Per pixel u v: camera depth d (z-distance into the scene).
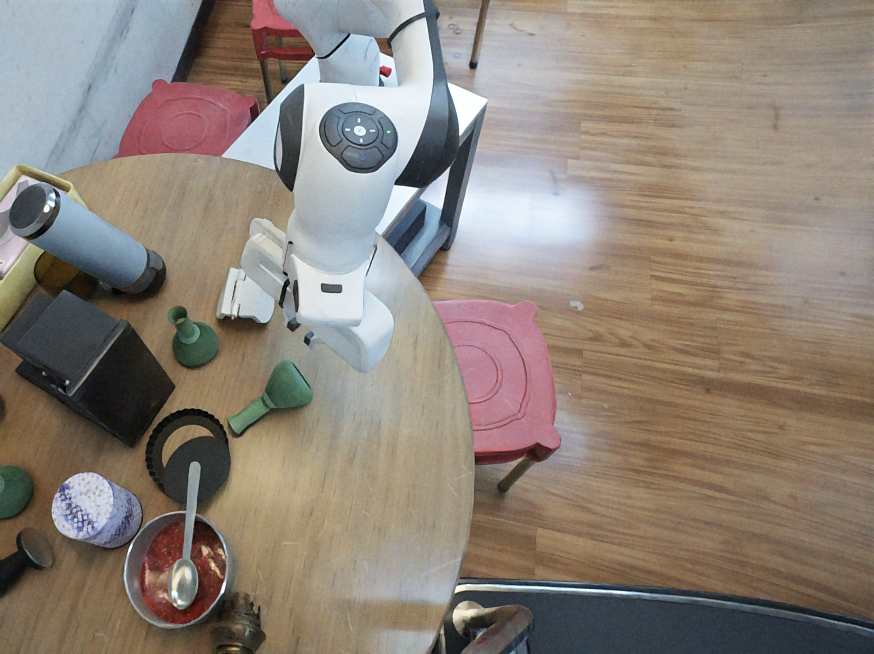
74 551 0.883
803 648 1.146
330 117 0.557
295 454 0.905
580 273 1.799
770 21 2.109
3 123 1.406
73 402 0.962
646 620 1.173
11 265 1.036
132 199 1.145
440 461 0.877
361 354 0.694
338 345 0.726
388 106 0.630
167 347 1.004
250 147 1.392
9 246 1.049
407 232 1.659
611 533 1.500
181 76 2.278
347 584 0.823
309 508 0.870
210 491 0.863
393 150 0.553
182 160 1.171
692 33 2.131
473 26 2.268
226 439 0.916
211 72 2.326
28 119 1.488
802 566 1.442
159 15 2.059
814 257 1.741
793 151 1.890
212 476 0.878
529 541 1.512
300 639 0.802
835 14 2.085
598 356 1.688
